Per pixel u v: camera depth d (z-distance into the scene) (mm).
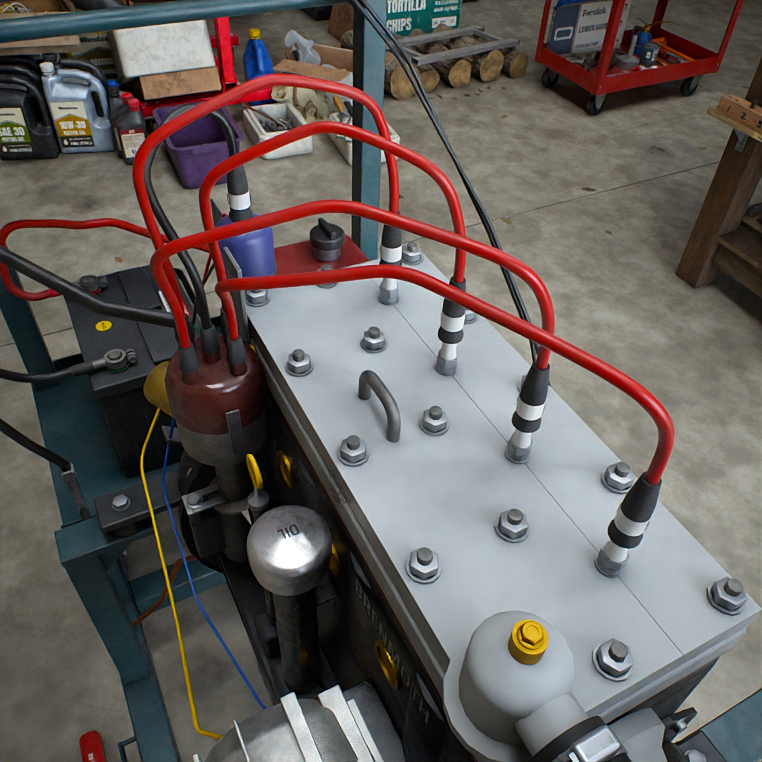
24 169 2646
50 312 2050
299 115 2860
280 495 745
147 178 539
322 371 587
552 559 466
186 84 2726
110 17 985
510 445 519
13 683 1288
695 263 2216
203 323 589
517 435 509
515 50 3420
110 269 2212
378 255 2323
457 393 574
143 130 2623
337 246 1224
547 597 446
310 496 599
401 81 3183
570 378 1930
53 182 2585
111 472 1095
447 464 520
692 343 2057
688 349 2037
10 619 1375
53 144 2676
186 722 1250
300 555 526
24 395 1808
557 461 526
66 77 2584
